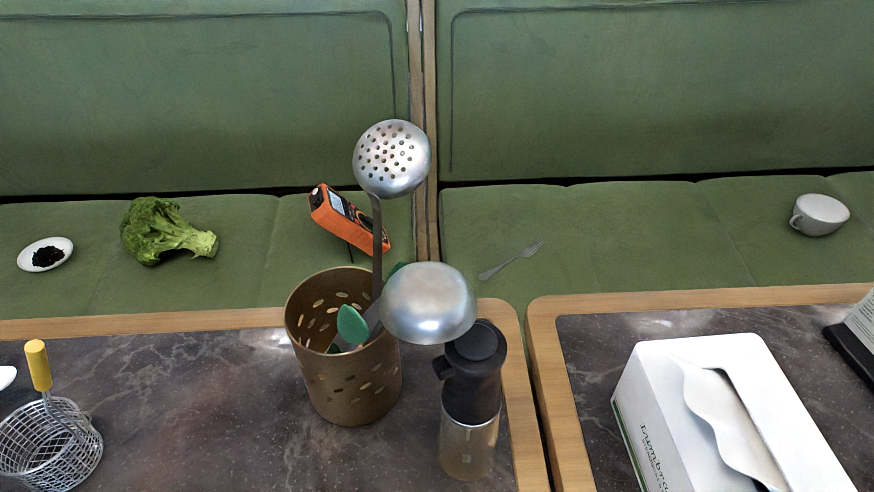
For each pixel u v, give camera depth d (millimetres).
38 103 1119
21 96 1109
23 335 634
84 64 1080
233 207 1256
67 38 1051
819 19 1100
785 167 1341
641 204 1262
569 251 1156
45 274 1112
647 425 484
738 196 1280
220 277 1109
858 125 1256
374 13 1043
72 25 1036
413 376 595
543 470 526
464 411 435
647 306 660
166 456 537
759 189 1298
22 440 550
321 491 513
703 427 446
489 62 1115
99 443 538
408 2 1040
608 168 1307
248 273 1119
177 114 1149
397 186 429
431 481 519
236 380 593
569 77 1142
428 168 435
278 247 1168
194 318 649
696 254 1146
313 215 1012
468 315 359
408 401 575
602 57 1120
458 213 1239
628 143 1254
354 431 553
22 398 580
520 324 1031
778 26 1105
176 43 1062
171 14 1027
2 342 628
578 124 1212
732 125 1237
